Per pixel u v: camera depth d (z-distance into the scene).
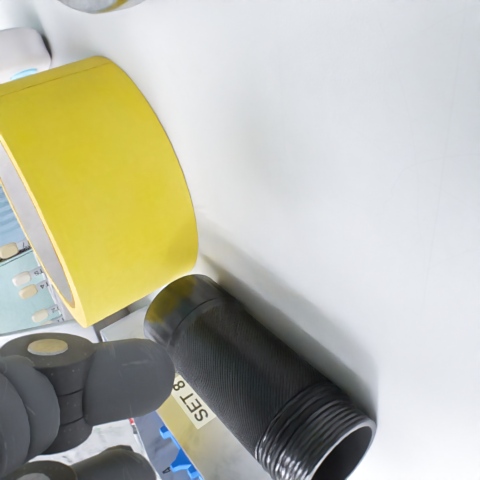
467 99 0.070
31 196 0.145
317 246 0.119
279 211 0.126
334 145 0.098
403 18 0.072
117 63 0.170
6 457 0.080
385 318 0.109
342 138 0.095
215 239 0.168
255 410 0.130
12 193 0.215
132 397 0.105
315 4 0.085
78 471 0.104
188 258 0.185
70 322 0.262
